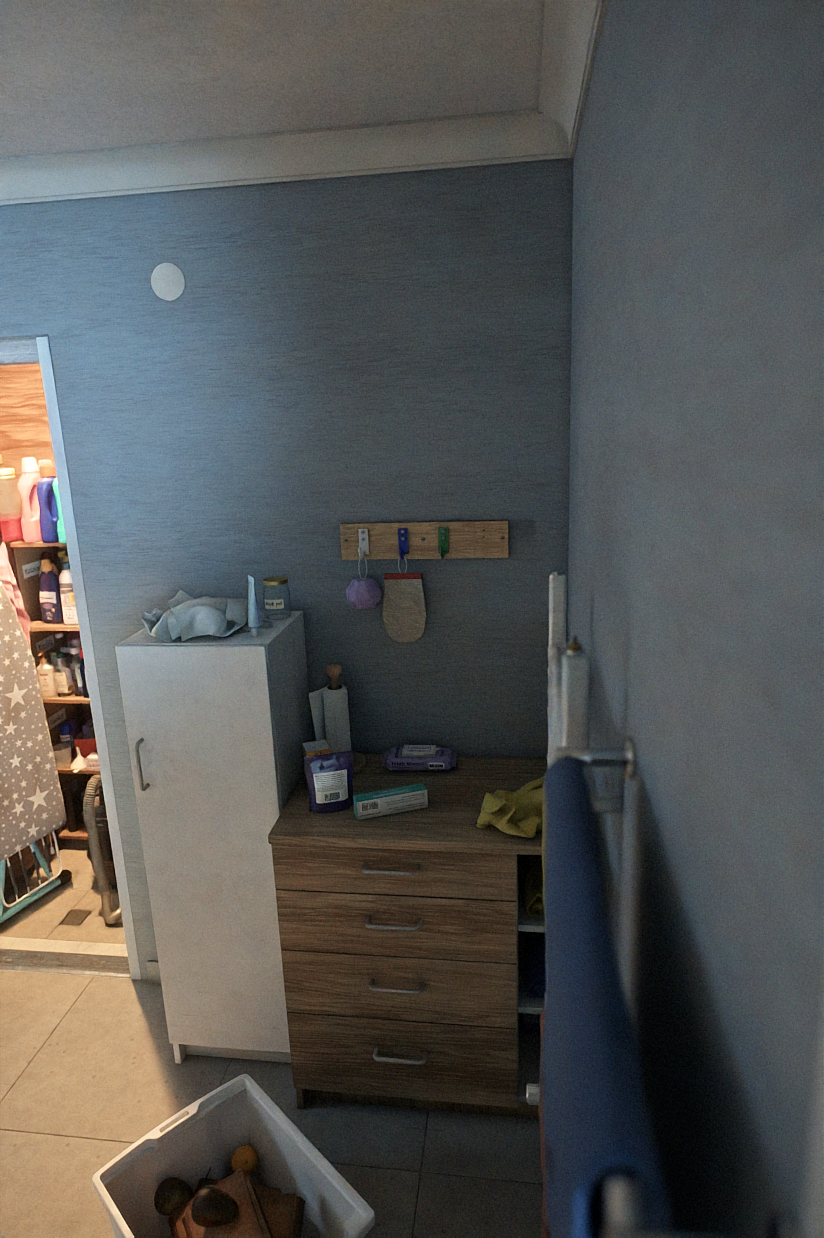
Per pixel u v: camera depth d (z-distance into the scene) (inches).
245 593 89.03
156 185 78.82
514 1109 82.21
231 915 83.77
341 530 84.85
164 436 85.72
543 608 84.73
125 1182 68.08
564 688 37.58
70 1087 88.38
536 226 75.42
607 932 23.20
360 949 77.21
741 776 17.91
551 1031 29.91
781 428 15.10
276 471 84.98
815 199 13.33
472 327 78.52
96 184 79.56
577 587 69.65
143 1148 69.50
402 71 61.25
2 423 133.67
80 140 73.45
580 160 64.86
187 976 86.62
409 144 74.35
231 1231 63.24
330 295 79.62
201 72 60.01
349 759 78.52
